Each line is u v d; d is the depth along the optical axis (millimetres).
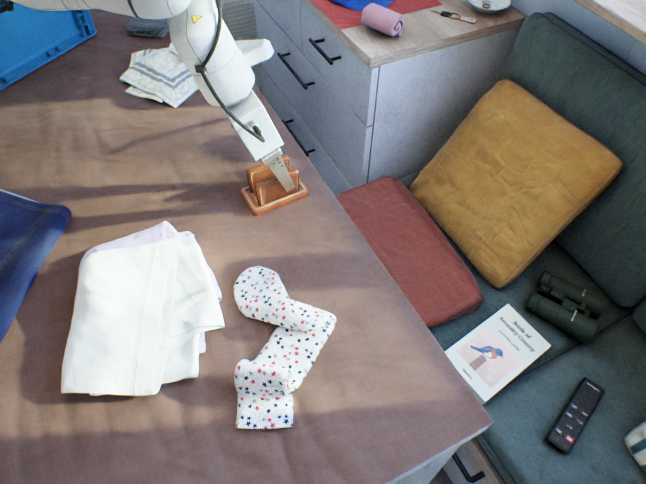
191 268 734
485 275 1094
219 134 962
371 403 640
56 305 724
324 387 653
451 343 1026
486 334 1017
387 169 1369
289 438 612
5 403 632
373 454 601
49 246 770
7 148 936
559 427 899
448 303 1055
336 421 625
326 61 1283
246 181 884
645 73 968
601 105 986
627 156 961
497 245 1061
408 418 628
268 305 696
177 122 984
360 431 618
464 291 1069
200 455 598
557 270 1136
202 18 581
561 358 1015
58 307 722
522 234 1032
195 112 1004
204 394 645
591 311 1038
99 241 799
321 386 654
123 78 1048
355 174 1378
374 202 1230
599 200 1036
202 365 670
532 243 1030
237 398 642
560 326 1029
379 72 1097
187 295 713
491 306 1076
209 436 612
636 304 1098
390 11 1074
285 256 783
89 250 753
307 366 663
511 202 1053
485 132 1111
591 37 1049
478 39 1161
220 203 851
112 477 580
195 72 622
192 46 585
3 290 719
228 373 663
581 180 977
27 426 614
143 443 605
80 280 698
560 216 1003
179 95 1025
